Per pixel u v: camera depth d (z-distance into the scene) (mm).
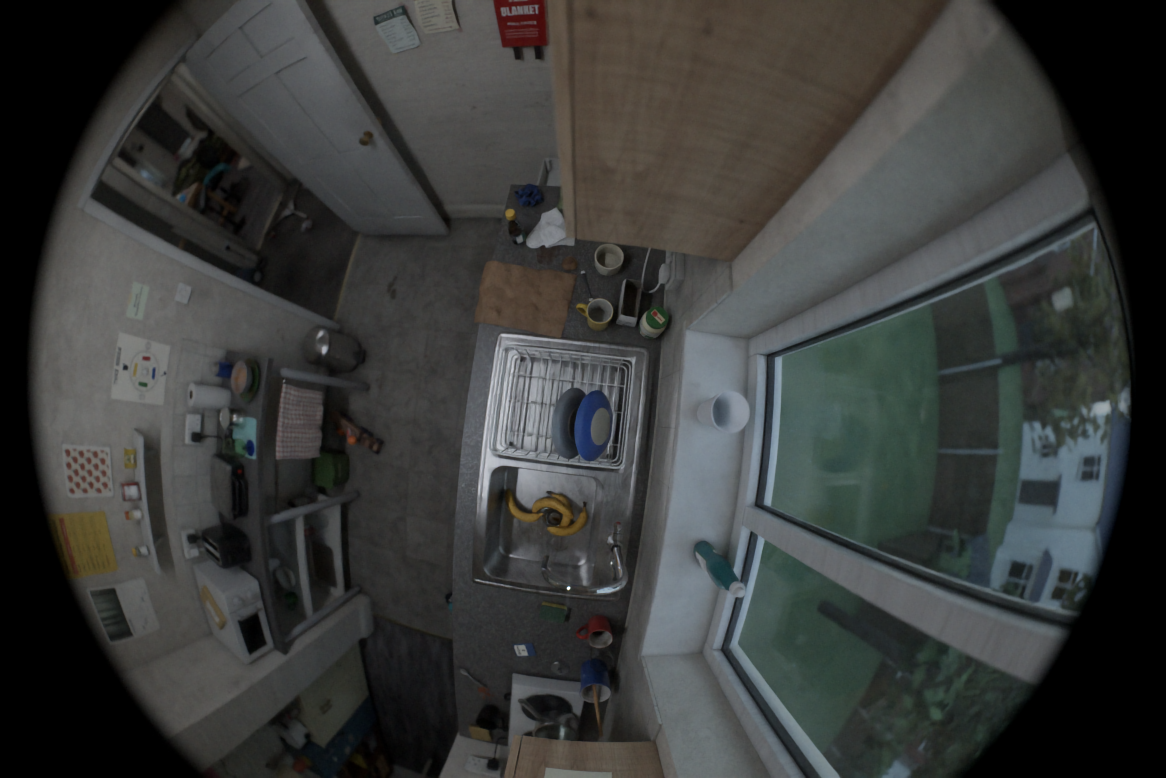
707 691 508
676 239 508
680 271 844
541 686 808
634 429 997
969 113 70
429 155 1463
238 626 634
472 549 943
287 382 1532
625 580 655
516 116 1213
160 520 520
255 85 561
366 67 807
